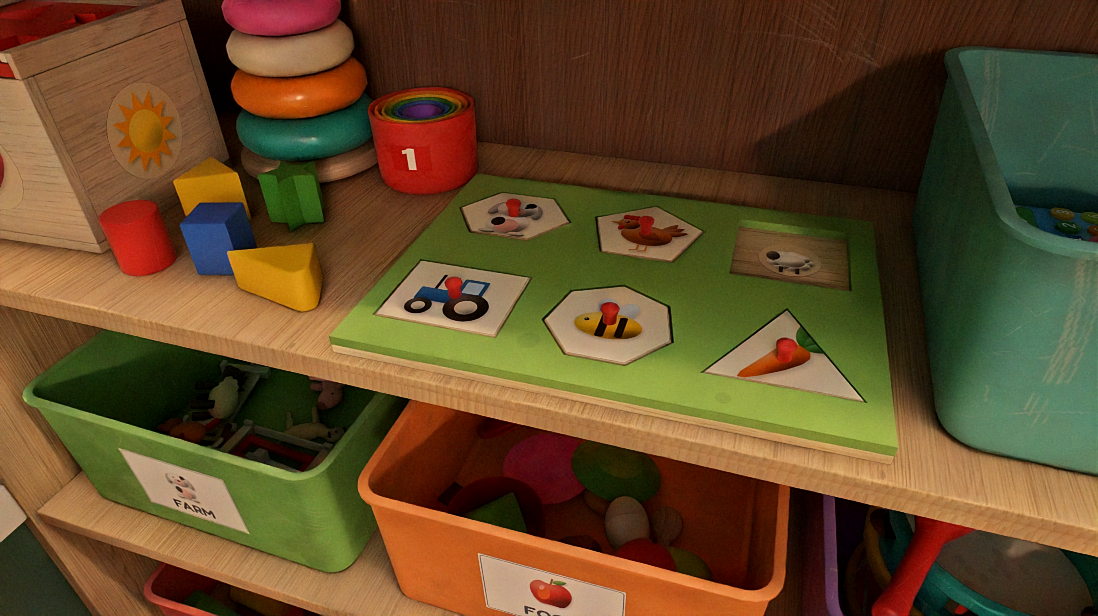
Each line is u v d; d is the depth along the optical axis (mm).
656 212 509
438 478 650
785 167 575
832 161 560
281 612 839
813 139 555
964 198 358
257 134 561
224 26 670
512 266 454
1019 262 278
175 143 549
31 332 642
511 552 496
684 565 549
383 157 559
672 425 354
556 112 612
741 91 552
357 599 595
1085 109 453
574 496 658
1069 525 303
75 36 456
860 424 335
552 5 561
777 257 468
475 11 583
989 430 323
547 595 516
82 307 450
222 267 470
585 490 670
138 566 812
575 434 370
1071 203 485
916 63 502
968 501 314
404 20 608
